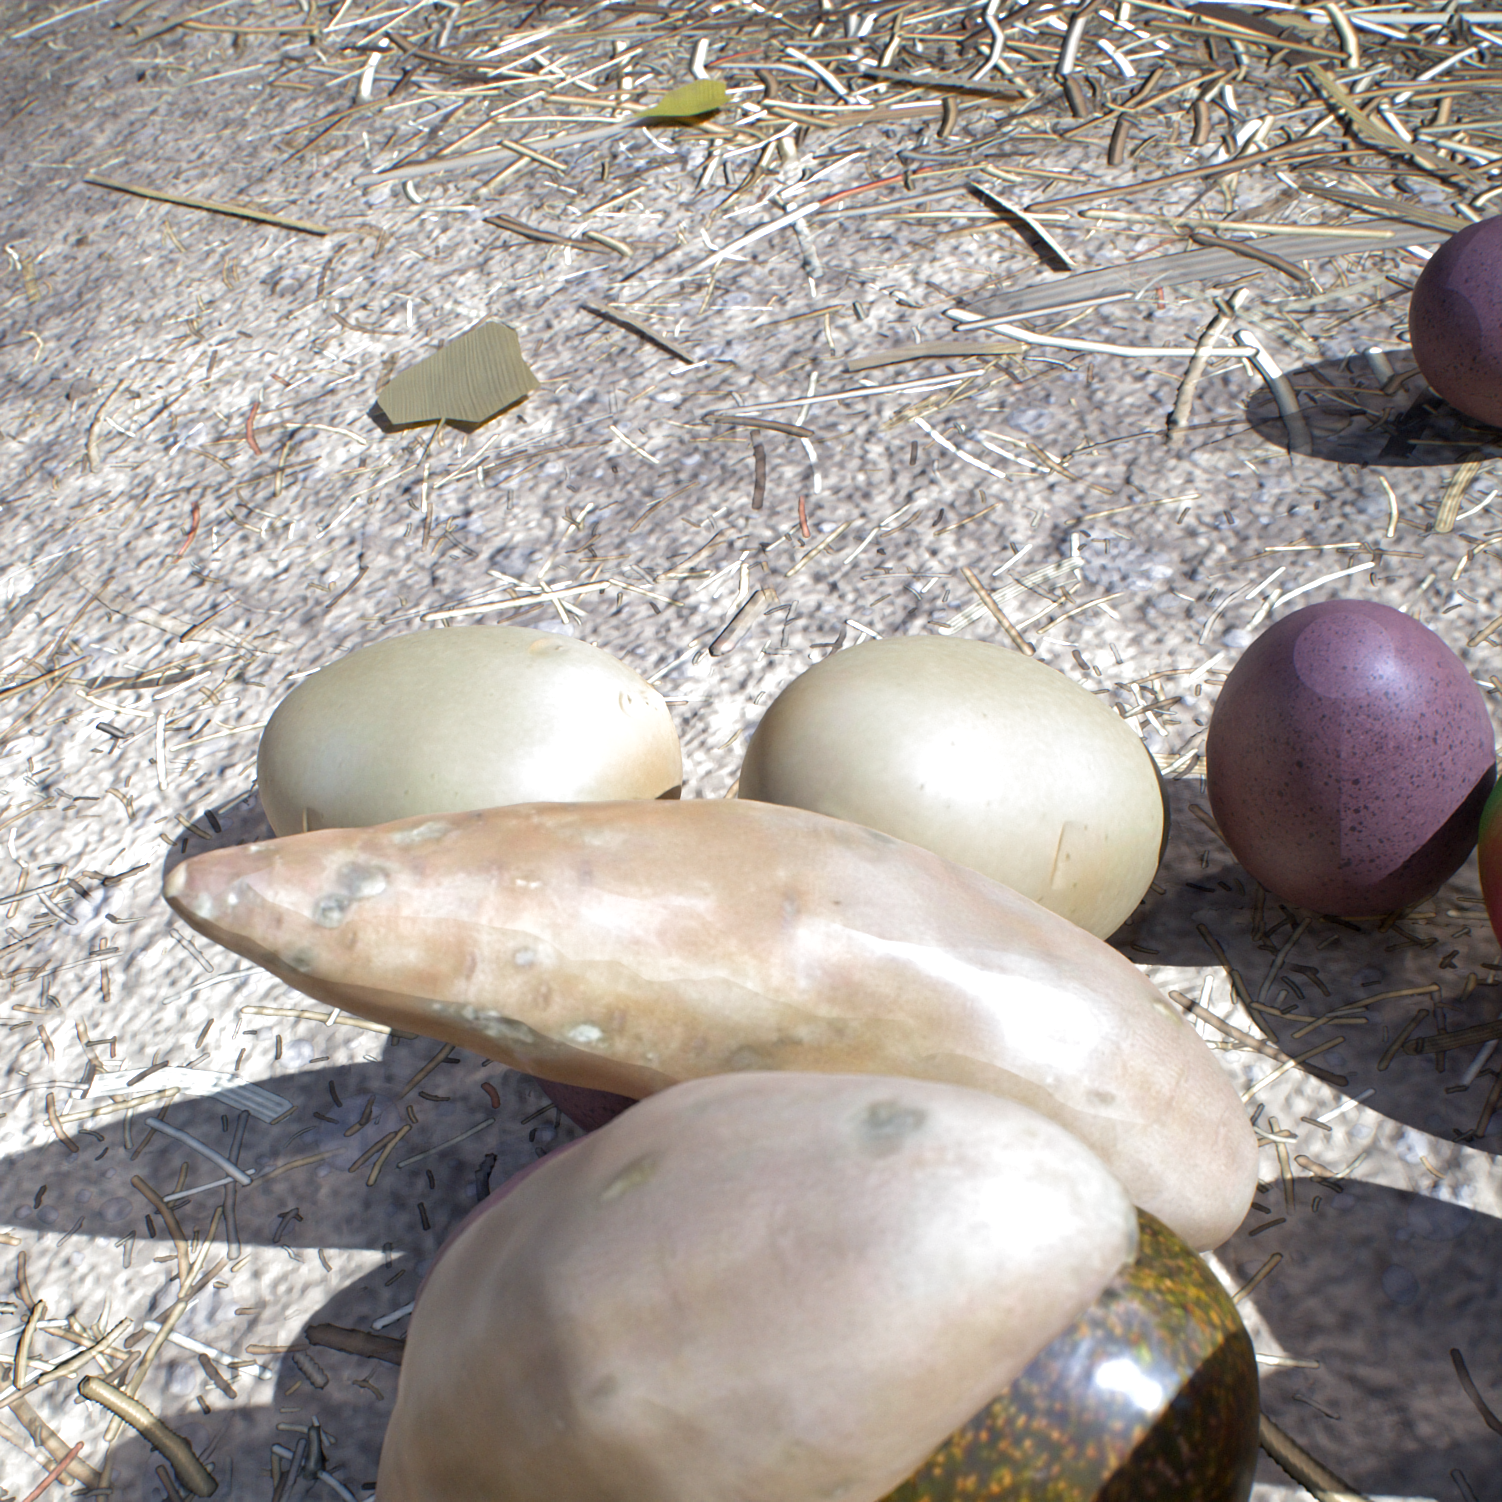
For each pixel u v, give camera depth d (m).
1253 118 0.718
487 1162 0.436
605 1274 0.227
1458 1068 0.401
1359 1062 0.408
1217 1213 0.361
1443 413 0.561
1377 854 0.393
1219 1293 0.289
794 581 0.560
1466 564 0.511
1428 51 0.738
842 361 0.640
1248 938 0.437
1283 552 0.528
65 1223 0.448
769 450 0.611
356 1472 0.388
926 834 0.375
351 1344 0.409
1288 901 0.442
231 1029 0.481
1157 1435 0.268
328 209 0.817
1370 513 0.533
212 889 0.326
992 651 0.410
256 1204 0.441
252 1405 0.403
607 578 0.579
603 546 0.591
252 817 0.535
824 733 0.380
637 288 0.705
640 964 0.333
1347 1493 0.344
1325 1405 0.356
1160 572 0.532
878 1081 0.226
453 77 0.902
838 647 0.535
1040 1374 0.268
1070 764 0.390
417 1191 0.434
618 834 0.340
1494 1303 0.363
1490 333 0.507
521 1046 0.342
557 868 0.334
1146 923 0.446
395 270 0.758
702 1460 0.227
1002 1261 0.208
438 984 0.333
